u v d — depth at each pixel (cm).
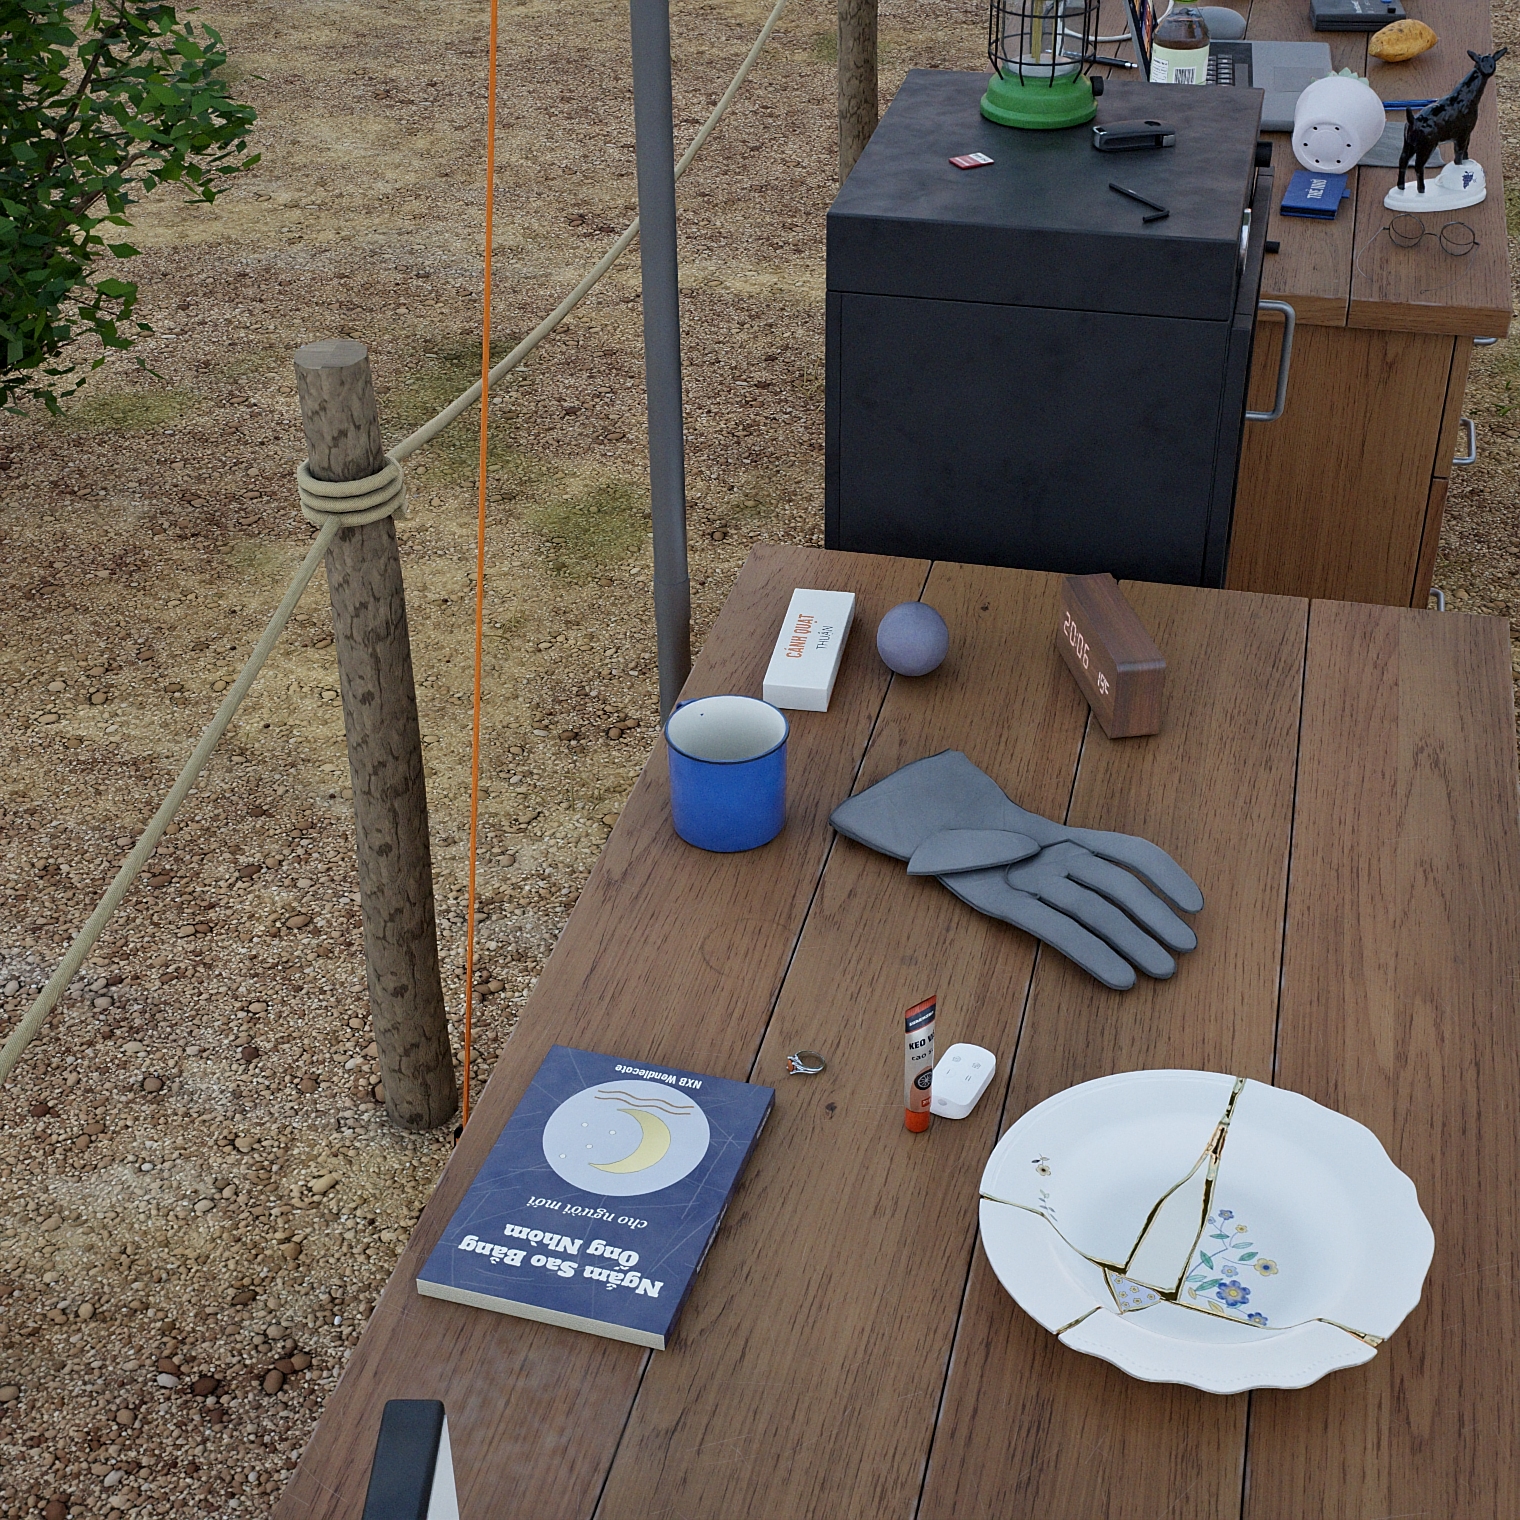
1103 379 206.0
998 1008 155.3
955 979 157.9
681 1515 121.5
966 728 184.0
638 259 474.5
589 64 583.1
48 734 327.9
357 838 240.5
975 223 201.1
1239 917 163.3
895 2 624.8
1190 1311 131.9
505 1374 129.6
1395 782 177.0
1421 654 192.5
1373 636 195.0
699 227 489.0
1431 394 259.9
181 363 433.7
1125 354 204.3
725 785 166.6
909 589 202.8
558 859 301.4
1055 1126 140.8
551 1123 144.6
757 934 162.3
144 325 369.0
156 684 338.8
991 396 209.4
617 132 540.0
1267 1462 123.9
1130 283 200.6
